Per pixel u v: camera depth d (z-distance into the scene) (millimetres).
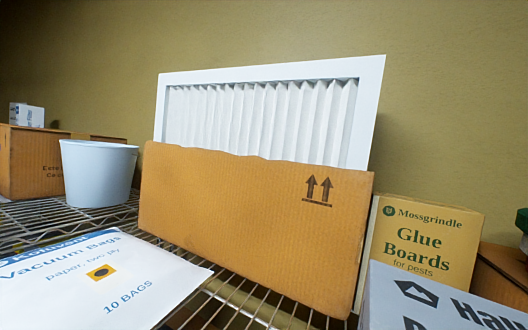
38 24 1234
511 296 209
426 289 138
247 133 393
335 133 321
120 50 853
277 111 353
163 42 732
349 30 455
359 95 289
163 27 731
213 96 426
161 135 480
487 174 358
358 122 290
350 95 300
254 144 382
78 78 1019
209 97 422
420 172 401
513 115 343
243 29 580
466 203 371
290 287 320
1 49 1558
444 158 384
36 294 222
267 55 547
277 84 356
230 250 371
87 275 262
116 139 761
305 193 308
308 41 497
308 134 335
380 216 292
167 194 445
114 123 881
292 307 526
